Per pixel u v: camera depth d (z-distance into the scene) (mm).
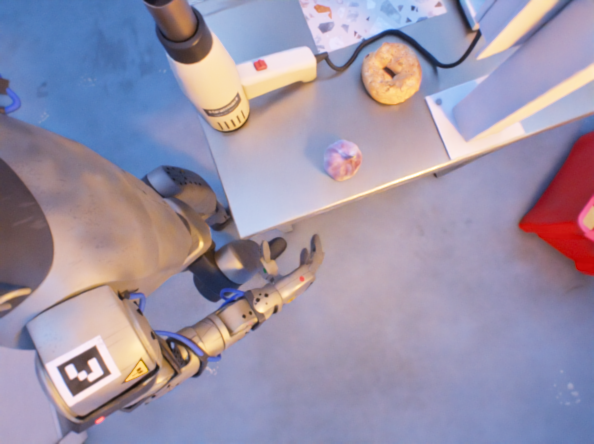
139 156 1407
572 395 1299
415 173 483
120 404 284
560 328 1328
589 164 1218
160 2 280
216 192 1390
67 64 1454
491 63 503
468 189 1393
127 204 331
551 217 1193
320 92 497
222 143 488
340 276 1351
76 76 1447
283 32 508
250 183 481
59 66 1453
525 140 1417
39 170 272
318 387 1301
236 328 499
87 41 1466
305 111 493
